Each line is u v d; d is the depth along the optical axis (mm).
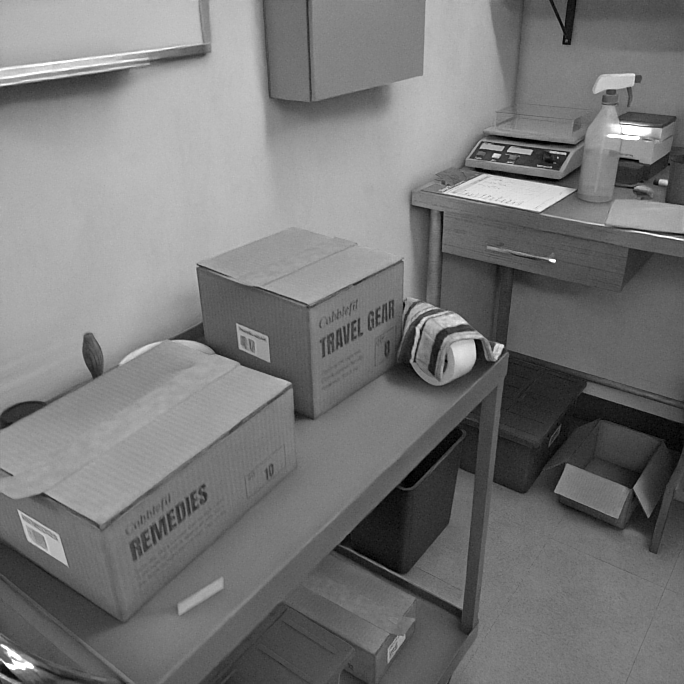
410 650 1423
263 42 1215
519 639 1634
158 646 689
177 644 691
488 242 1698
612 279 1550
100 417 805
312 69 1183
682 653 1594
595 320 2246
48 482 704
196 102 1132
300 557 764
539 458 2067
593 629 1655
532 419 2027
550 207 1603
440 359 1049
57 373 1058
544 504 2038
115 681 612
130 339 1155
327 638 1225
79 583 733
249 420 809
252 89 1224
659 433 2267
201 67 1120
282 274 1025
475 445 2097
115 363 1143
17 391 1011
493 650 1610
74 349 1071
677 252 1423
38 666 537
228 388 856
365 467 929
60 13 900
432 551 1883
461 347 1054
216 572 772
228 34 1147
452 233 1749
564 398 2125
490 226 1677
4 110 886
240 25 1162
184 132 1128
